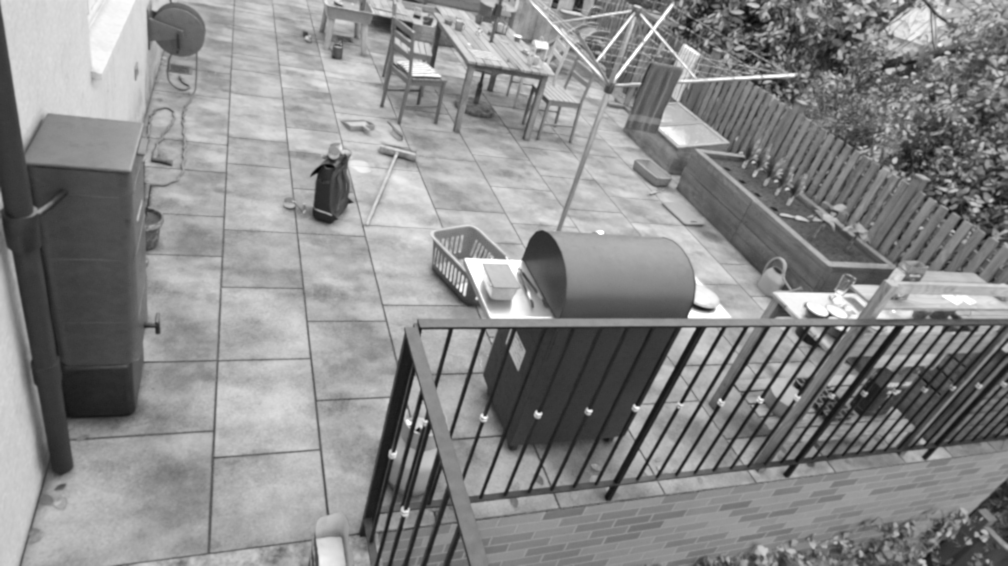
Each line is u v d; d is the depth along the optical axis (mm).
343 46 7667
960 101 7676
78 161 2158
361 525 2644
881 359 3386
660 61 8395
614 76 4482
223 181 4592
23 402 2242
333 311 3763
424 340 3761
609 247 2856
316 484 2810
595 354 2933
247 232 4172
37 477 2442
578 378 2518
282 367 3310
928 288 3021
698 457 3557
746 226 5779
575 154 6761
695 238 5853
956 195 7048
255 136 5264
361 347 3577
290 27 7731
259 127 5412
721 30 10623
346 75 6917
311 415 3108
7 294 2044
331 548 2340
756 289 5343
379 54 7769
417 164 5612
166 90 5529
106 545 2380
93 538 2389
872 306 2967
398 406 2291
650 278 2841
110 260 2372
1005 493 6504
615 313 2814
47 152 2154
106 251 2347
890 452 3822
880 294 2932
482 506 2938
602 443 3454
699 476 3441
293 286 3852
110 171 2176
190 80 5814
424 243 4609
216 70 6141
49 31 2409
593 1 9861
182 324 3372
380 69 7345
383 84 6824
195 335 3333
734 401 4046
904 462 3986
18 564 2245
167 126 5001
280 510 2668
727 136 7215
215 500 2631
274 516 2640
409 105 6158
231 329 3435
